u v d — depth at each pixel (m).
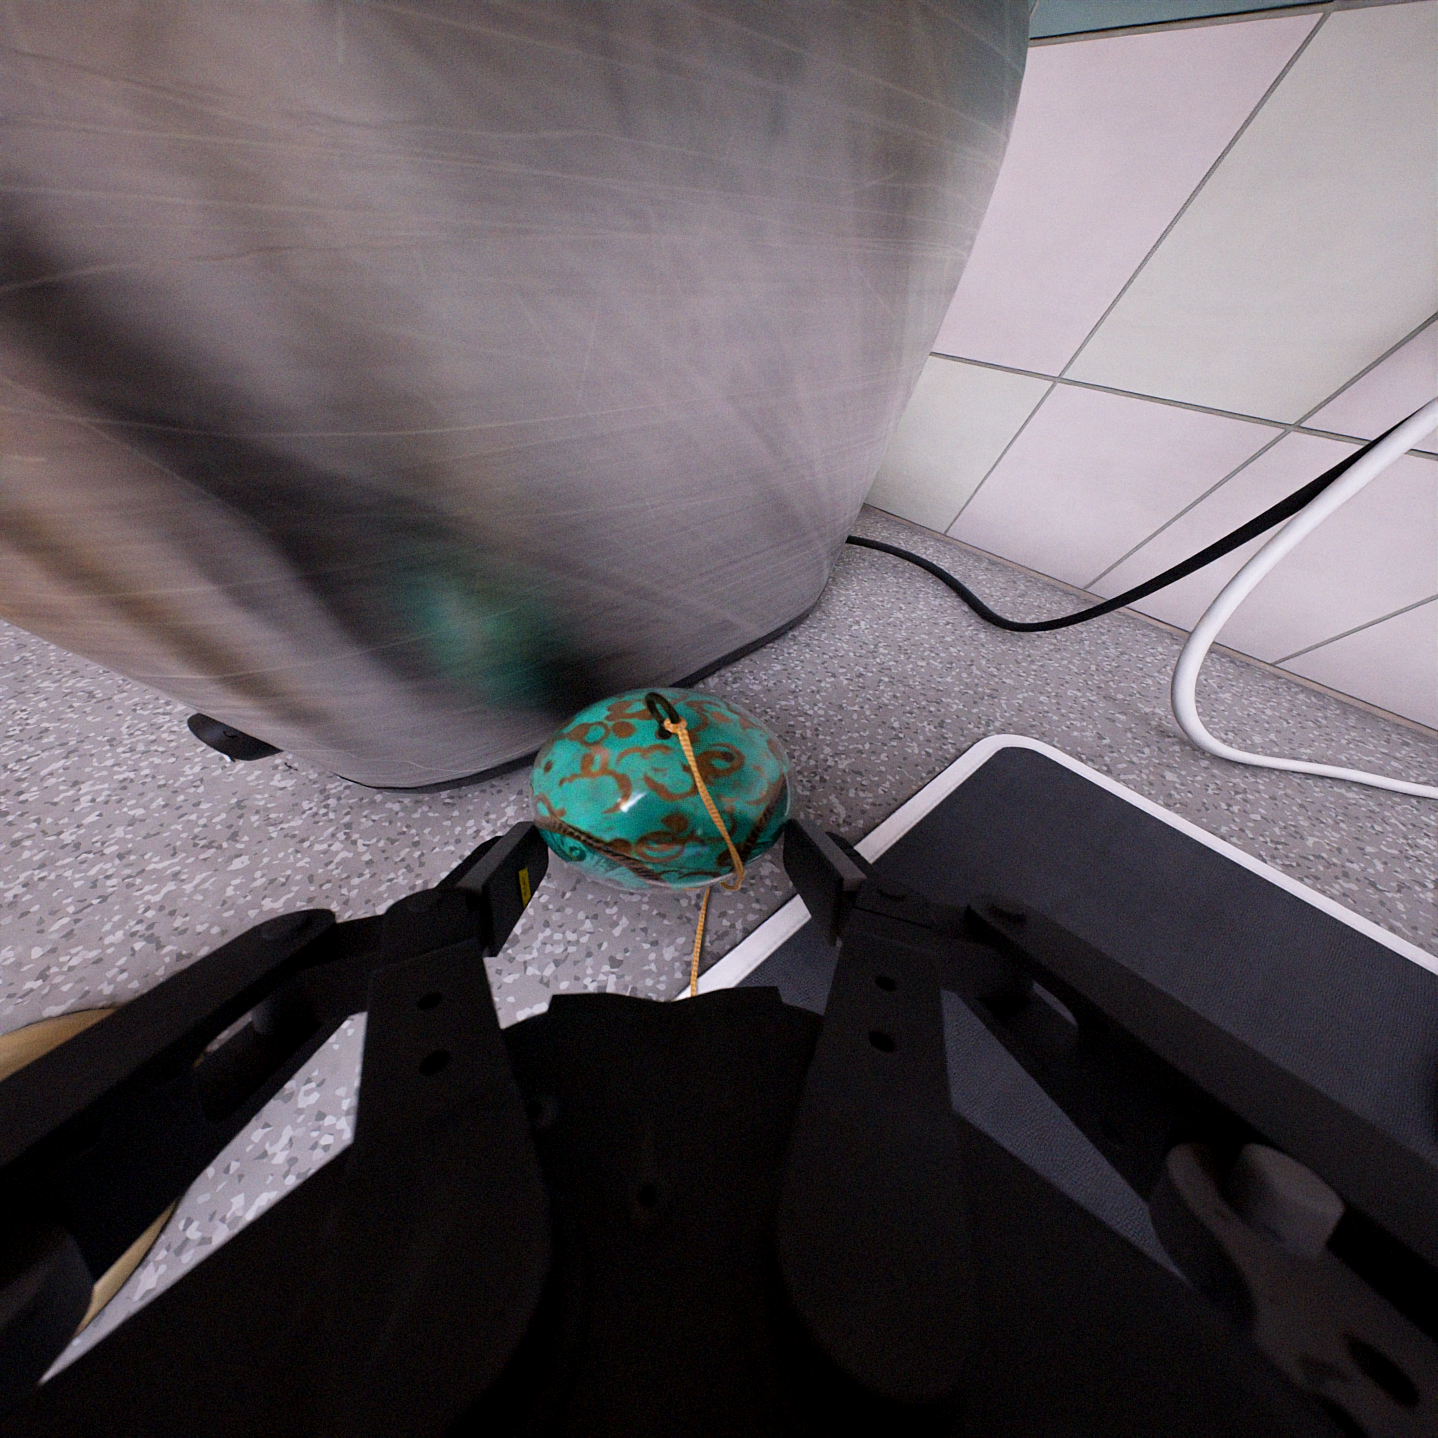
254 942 0.062
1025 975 0.069
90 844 0.135
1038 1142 0.101
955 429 0.267
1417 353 0.153
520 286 0.055
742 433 0.097
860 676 0.209
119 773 0.152
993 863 0.146
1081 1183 0.097
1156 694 0.213
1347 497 0.115
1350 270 0.153
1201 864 0.150
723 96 0.054
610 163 0.052
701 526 0.112
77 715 0.167
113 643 0.067
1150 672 0.224
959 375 0.249
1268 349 0.174
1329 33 0.133
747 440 0.099
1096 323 0.201
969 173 0.086
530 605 0.096
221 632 0.068
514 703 0.121
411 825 0.146
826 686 0.203
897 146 0.072
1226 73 0.147
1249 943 0.134
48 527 0.050
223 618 0.066
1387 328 0.154
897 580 0.271
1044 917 0.071
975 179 0.089
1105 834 0.156
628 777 0.085
